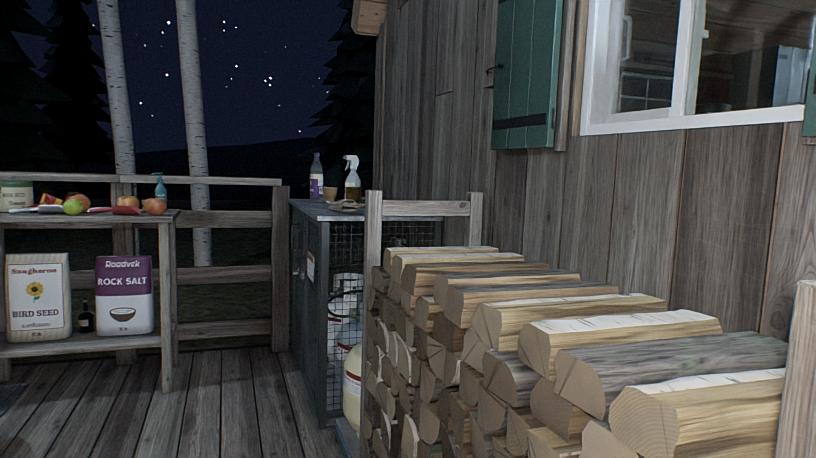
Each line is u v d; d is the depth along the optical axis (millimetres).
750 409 565
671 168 1056
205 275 2787
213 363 2739
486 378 894
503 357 858
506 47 1571
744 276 907
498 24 1616
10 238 6584
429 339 1163
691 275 1011
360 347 1935
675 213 1047
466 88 1943
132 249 2630
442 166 2165
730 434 561
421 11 2384
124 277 2391
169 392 2377
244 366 2713
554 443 726
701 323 874
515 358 856
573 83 1351
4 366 2427
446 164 2125
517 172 1612
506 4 1569
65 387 2397
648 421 570
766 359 735
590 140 1290
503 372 843
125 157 5120
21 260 2272
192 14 4340
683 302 1029
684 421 538
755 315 889
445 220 2139
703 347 738
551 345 769
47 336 2310
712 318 890
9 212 2137
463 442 982
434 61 2241
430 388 1155
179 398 2326
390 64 2838
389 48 2853
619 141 1202
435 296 1199
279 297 2902
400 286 1424
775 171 857
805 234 814
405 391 1320
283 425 2119
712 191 966
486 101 1798
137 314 2421
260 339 3172
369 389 1641
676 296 1045
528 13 1456
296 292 2795
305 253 2434
